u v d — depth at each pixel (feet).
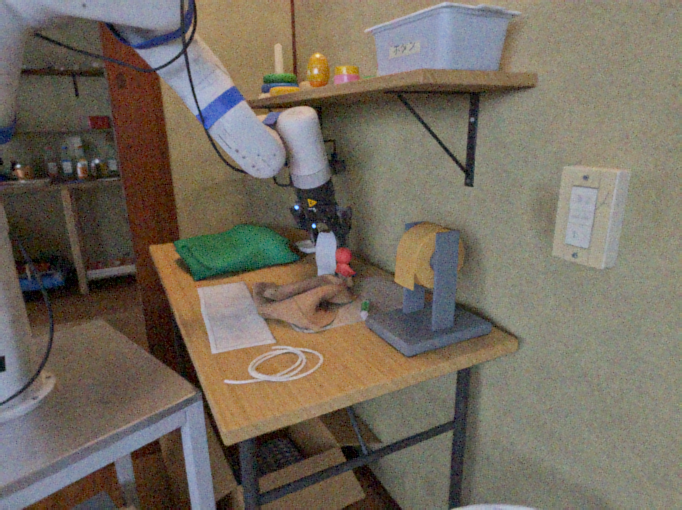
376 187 3.409
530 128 2.109
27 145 9.536
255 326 2.410
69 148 9.887
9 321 1.903
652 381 1.777
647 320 1.760
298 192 2.803
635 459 1.888
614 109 1.753
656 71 1.604
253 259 3.321
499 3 2.161
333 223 2.984
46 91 9.449
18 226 9.827
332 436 3.799
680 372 1.680
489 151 2.354
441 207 2.766
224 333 2.337
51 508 4.125
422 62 1.962
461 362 2.081
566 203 1.894
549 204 2.077
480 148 2.407
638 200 1.723
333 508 3.277
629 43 1.670
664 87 1.588
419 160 2.892
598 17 1.756
